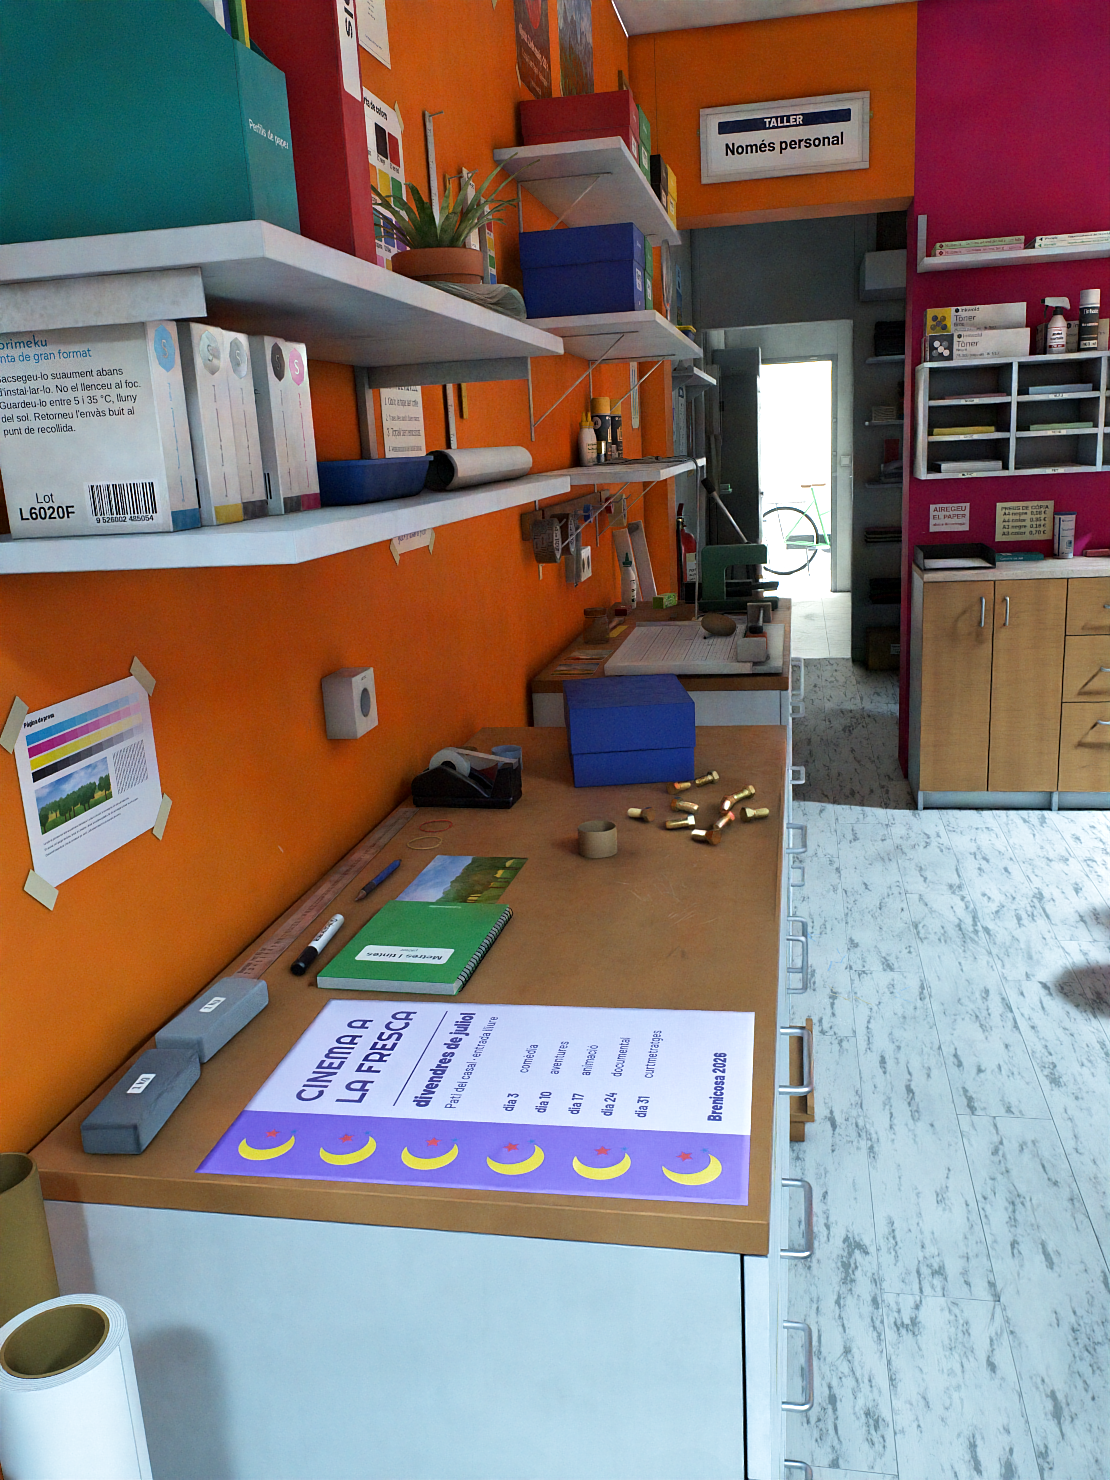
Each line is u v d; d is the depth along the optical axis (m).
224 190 0.769
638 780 1.904
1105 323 4.336
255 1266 0.925
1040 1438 1.741
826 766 5.269
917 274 4.553
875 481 7.325
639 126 2.870
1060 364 4.528
